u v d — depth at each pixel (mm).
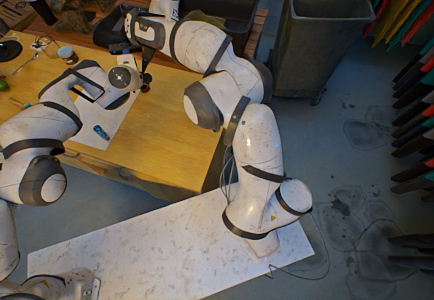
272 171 467
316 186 1789
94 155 967
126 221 923
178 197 1362
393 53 2356
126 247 881
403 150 1604
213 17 1376
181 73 1146
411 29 1882
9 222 471
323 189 1777
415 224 1644
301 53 1577
